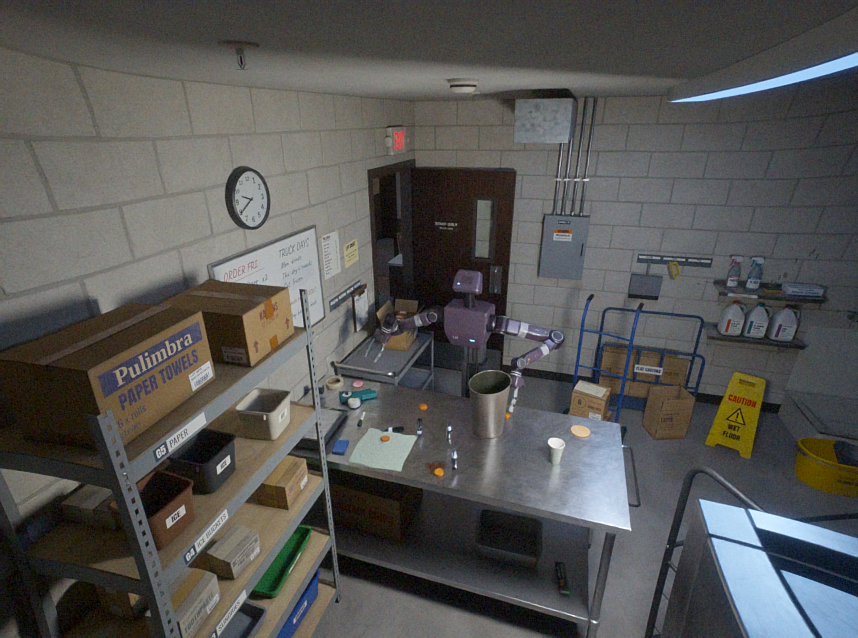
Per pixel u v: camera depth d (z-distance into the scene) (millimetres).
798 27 1035
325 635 2427
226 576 1753
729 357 4138
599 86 2397
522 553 2450
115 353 1207
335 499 2691
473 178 4107
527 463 2290
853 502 3313
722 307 3999
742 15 813
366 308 3576
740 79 1426
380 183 10055
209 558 1749
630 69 1546
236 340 1614
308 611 2431
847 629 463
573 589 2381
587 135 3815
